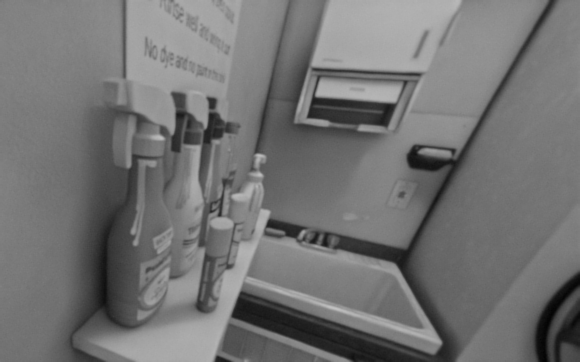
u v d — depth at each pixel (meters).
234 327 1.114
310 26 1.150
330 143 1.257
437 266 1.074
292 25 1.168
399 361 0.924
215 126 0.498
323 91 1.011
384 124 1.051
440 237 1.108
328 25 0.940
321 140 1.264
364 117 1.102
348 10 0.913
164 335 0.350
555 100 0.811
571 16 0.862
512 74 1.013
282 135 1.310
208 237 0.355
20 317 0.258
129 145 0.260
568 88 0.786
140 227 0.303
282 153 1.337
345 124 1.121
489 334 0.811
